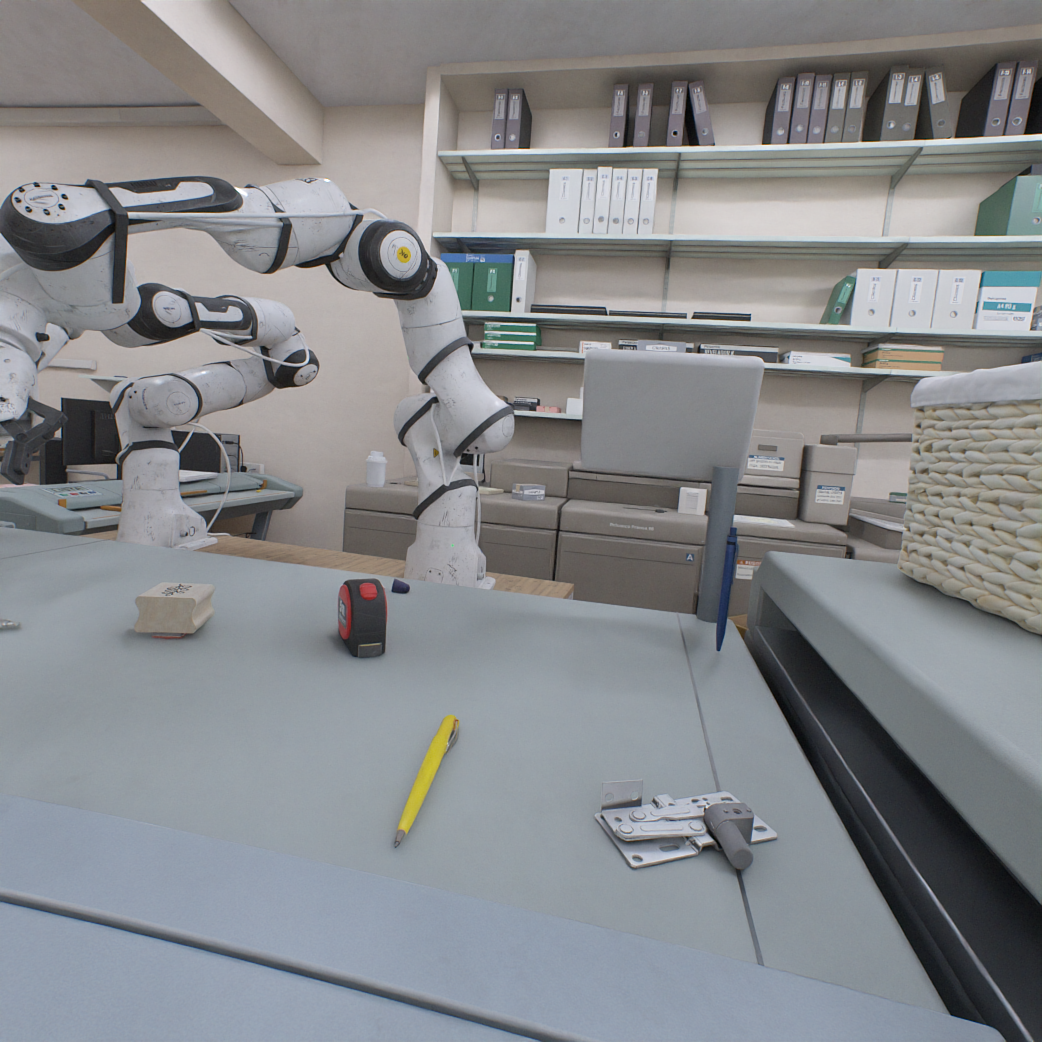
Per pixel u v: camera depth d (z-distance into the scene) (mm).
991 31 2820
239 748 396
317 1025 198
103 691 461
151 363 4292
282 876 265
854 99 2991
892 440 2594
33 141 4323
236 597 724
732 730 475
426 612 725
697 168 3336
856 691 423
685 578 2416
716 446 784
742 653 660
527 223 3682
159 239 4194
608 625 727
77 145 4257
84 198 678
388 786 367
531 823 342
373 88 3626
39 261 670
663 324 3308
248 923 236
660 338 3575
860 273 3053
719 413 761
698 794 384
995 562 489
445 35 3093
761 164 3237
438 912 251
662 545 2425
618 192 3247
